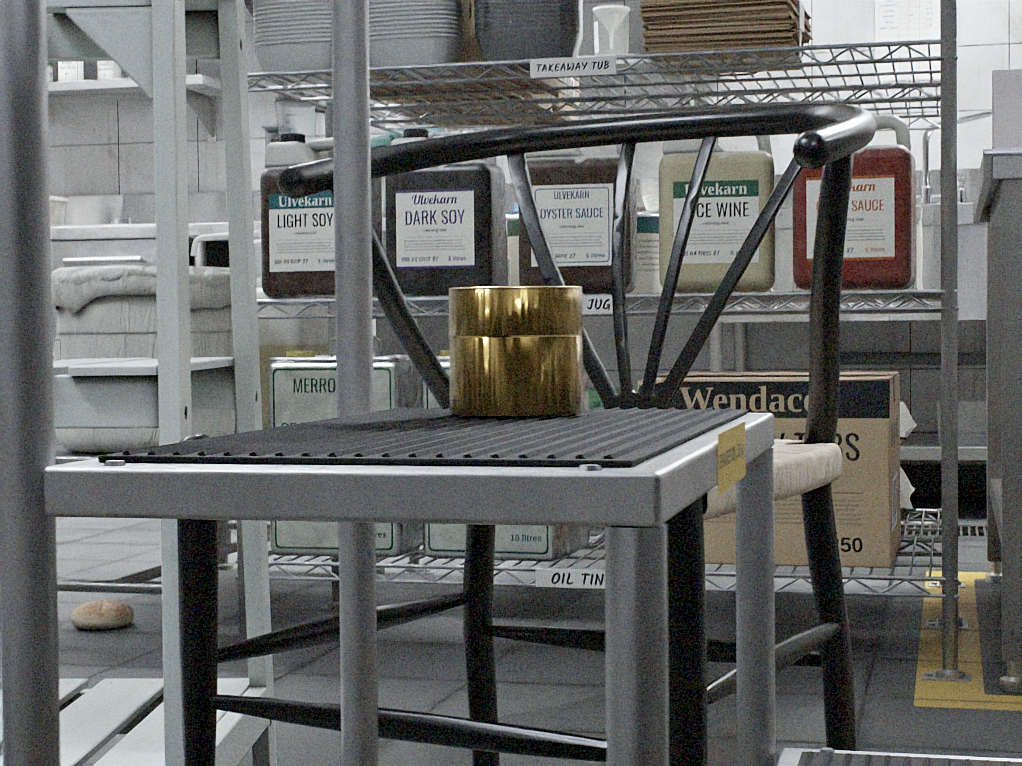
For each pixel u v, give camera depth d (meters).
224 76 1.846
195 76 5.755
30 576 0.760
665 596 0.701
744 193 2.795
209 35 1.846
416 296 2.954
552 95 3.289
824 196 1.463
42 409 0.761
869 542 2.783
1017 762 1.084
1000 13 5.419
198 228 5.340
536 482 0.701
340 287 1.184
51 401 0.768
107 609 3.218
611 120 1.790
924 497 5.478
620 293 1.725
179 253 1.558
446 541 2.934
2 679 0.767
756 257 2.796
